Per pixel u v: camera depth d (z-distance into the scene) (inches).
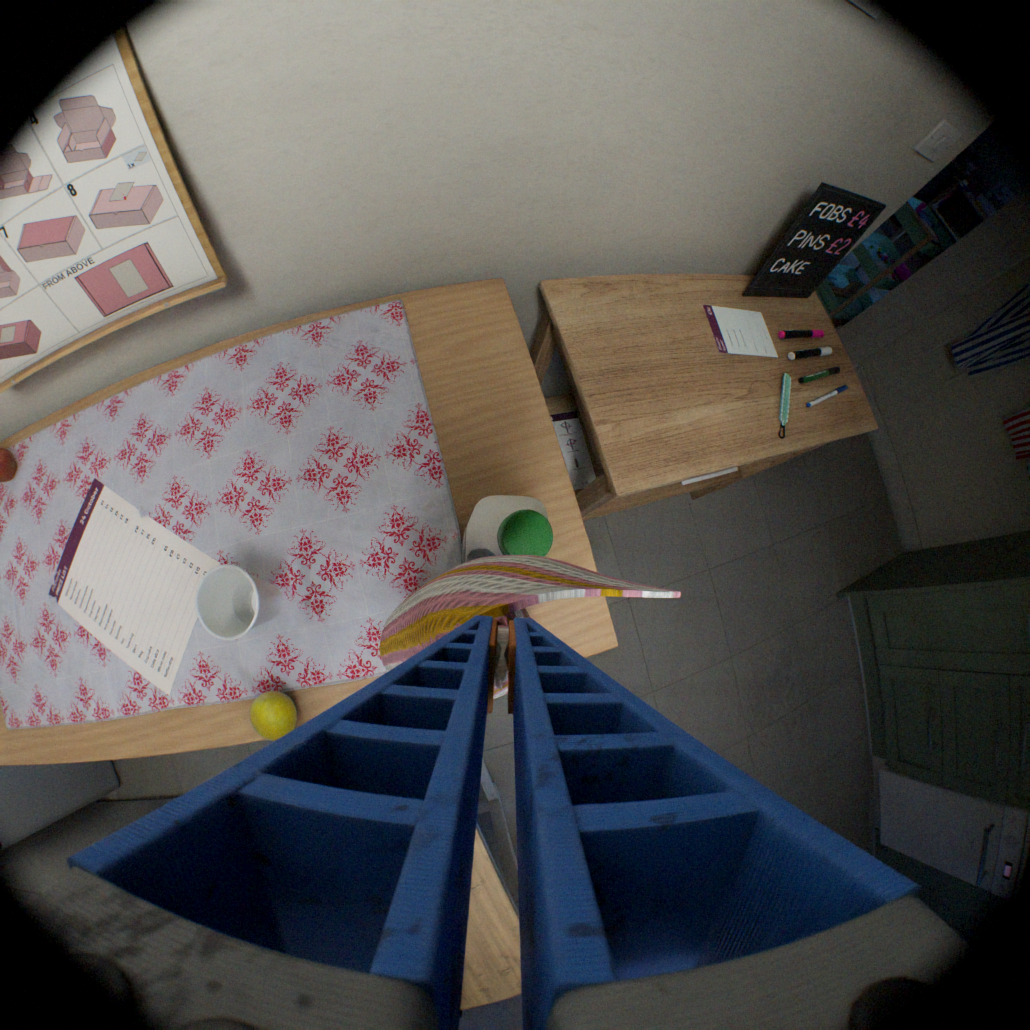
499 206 19.82
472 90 12.47
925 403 52.19
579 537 22.66
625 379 24.87
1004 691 29.62
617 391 24.62
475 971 16.04
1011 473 39.03
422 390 22.84
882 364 58.59
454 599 5.75
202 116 9.33
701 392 25.60
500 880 17.67
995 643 31.54
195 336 21.11
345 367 22.45
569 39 10.59
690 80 12.78
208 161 11.35
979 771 31.86
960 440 47.18
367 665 19.89
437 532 21.60
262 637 19.30
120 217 10.23
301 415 21.61
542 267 26.09
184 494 19.83
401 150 14.69
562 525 22.64
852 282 63.79
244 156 11.96
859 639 57.15
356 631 20.13
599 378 24.60
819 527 60.16
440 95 12.38
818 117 14.26
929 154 14.94
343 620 20.12
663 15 9.43
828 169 18.37
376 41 9.21
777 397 26.68
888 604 48.54
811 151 16.97
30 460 18.06
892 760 47.71
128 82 6.10
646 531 55.31
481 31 9.78
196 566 19.25
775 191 20.79
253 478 20.62
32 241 8.49
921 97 10.88
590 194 20.14
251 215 15.07
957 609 37.02
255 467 20.74
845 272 69.77
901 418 57.89
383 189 16.60
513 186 18.58
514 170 17.50
